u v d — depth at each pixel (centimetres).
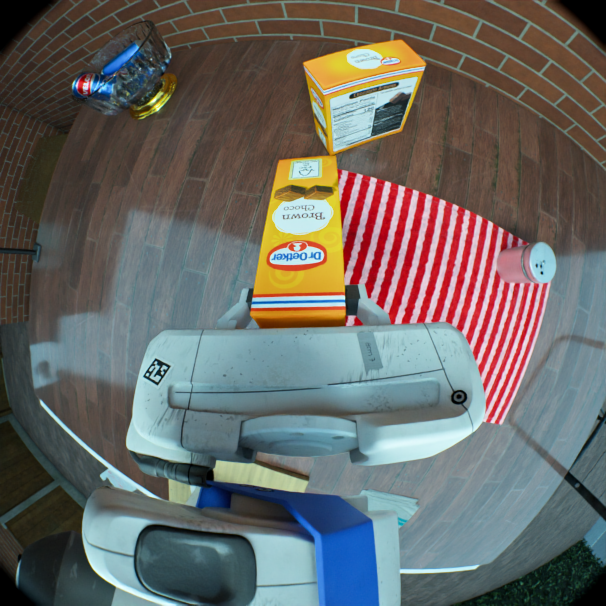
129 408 51.3
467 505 41.8
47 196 51.8
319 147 40.1
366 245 40.3
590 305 33.8
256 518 6.5
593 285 33.3
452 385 11.1
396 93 25.9
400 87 24.6
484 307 38.2
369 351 13.0
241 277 44.0
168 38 51.1
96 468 161.4
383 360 12.6
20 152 94.3
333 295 15.6
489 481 40.6
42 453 186.6
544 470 38.1
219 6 38.0
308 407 11.4
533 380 37.8
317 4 36.6
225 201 43.3
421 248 39.0
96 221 48.3
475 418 9.2
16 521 77.8
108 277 48.7
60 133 125.9
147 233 46.2
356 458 11.9
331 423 9.6
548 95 33.2
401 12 32.6
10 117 65.1
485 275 37.7
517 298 37.0
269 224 19.2
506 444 39.5
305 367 12.7
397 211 39.0
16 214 117.2
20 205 97.0
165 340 14.3
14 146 85.0
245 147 41.8
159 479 52.7
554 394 37.0
